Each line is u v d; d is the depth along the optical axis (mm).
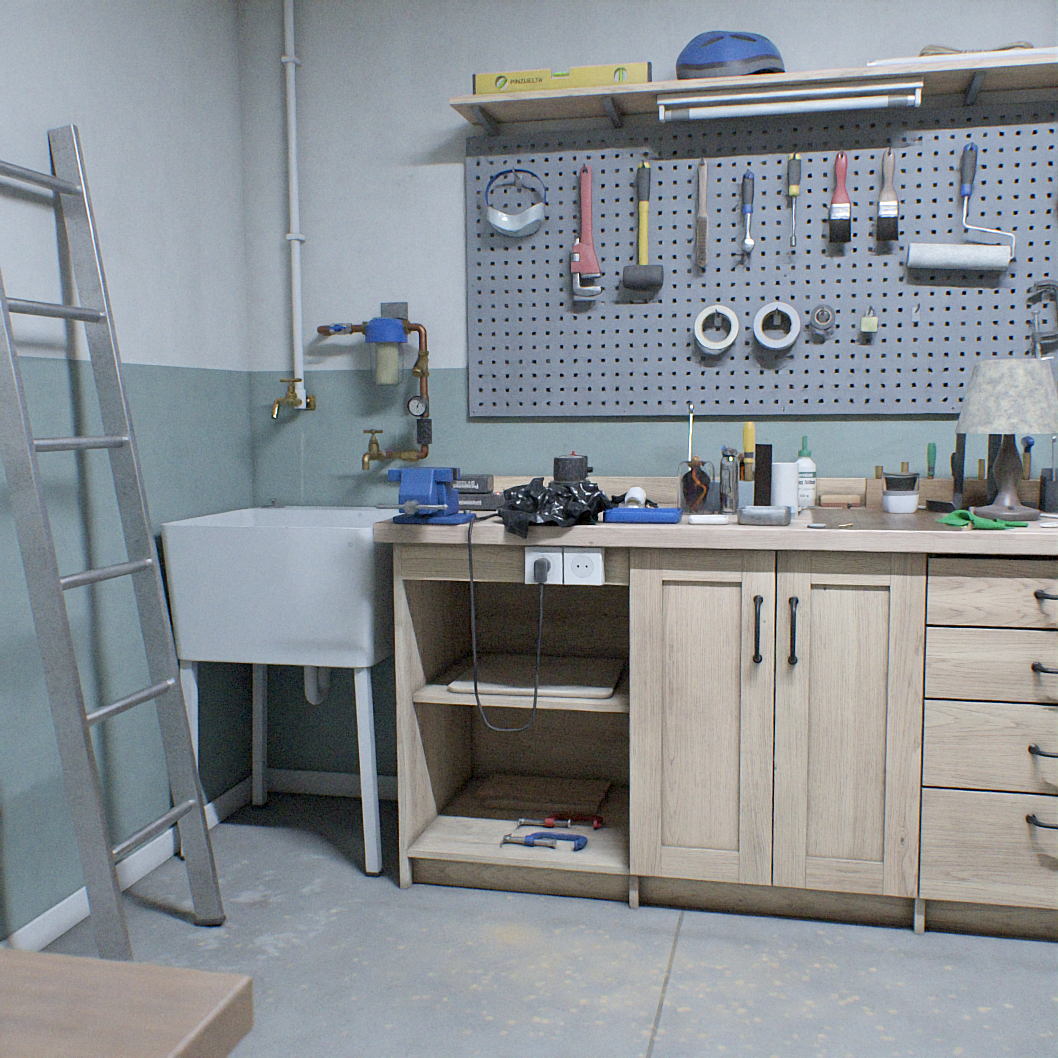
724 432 3050
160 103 2853
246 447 3323
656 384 3055
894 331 2909
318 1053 2034
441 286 3180
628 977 2298
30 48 2372
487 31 3081
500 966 2347
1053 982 2265
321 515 3198
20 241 2351
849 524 2430
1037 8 2783
